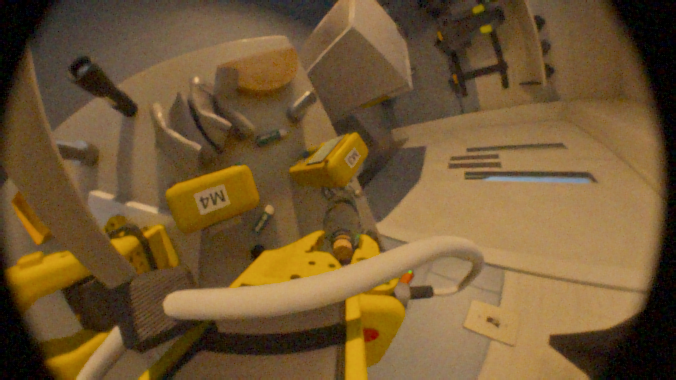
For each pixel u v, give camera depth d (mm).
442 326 200
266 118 207
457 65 1004
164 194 127
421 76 1359
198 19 541
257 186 206
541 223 268
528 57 470
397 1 916
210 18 593
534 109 620
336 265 53
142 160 107
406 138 1916
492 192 530
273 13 884
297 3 1005
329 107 932
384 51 463
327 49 472
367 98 775
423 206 742
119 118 79
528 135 613
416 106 1638
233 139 181
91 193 56
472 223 487
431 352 167
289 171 228
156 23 361
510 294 158
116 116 76
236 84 146
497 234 377
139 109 96
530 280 144
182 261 126
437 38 877
